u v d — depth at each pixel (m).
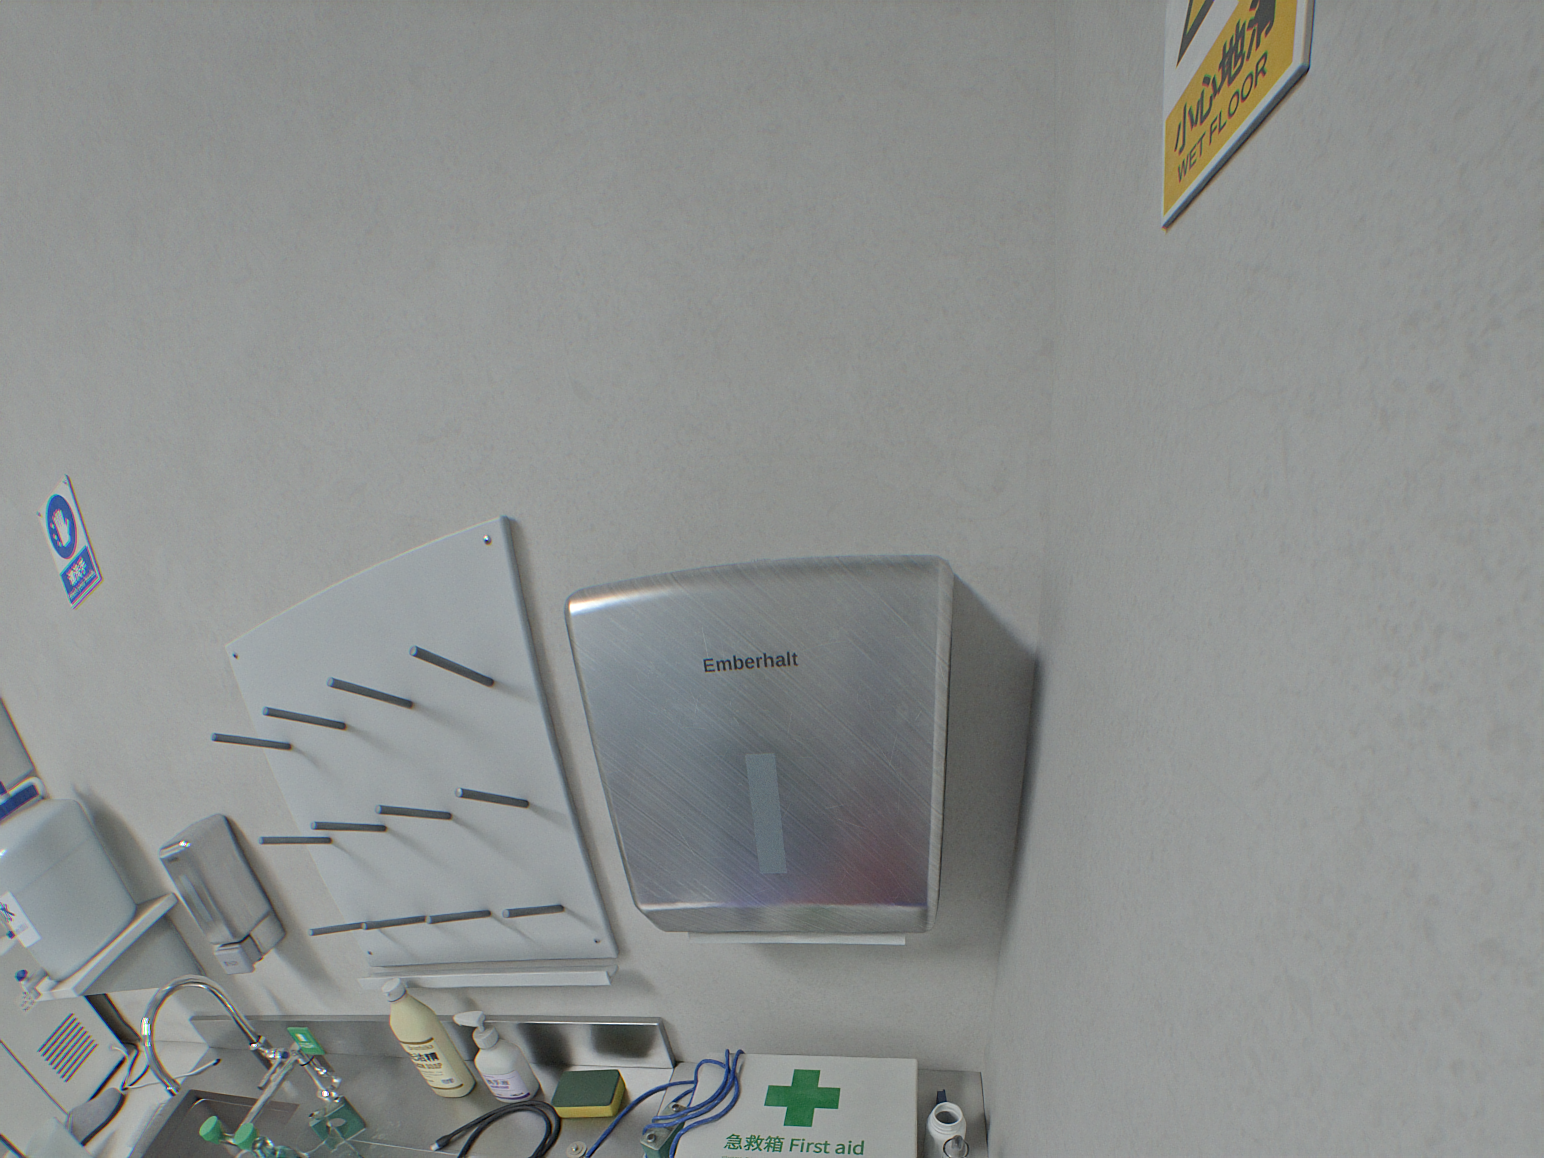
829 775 0.439
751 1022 0.815
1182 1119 0.224
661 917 0.559
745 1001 0.789
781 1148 0.655
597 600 0.341
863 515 0.387
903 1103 0.696
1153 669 0.230
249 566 0.338
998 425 0.322
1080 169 0.120
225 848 0.569
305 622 0.393
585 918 0.684
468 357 0.248
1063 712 0.391
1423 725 0.088
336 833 0.588
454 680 0.468
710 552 0.411
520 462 0.333
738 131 0.128
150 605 0.323
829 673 0.382
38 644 0.283
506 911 0.562
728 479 0.364
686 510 0.383
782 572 0.332
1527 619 0.053
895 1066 0.738
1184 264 0.097
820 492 0.373
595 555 0.406
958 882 0.644
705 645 0.368
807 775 0.440
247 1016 0.872
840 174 0.162
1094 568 0.287
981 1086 0.831
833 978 0.752
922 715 0.400
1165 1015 0.244
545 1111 0.812
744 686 0.390
